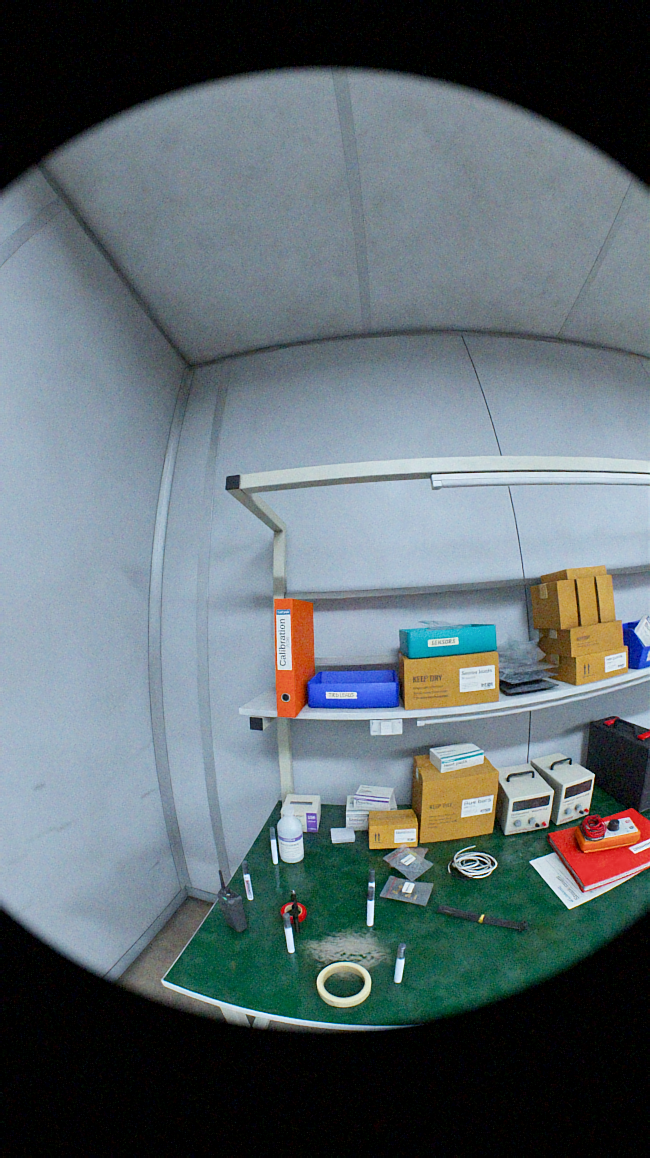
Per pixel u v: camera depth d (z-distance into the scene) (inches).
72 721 28.37
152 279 37.79
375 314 50.94
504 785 28.78
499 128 13.35
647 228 17.95
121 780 33.30
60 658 28.91
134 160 16.66
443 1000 6.25
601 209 19.30
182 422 57.69
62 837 20.02
